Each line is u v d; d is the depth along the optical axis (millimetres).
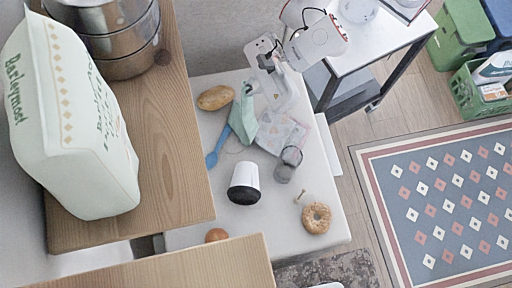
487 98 2196
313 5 1130
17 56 358
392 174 2195
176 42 624
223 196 1213
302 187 1243
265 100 1333
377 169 2197
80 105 353
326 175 1263
